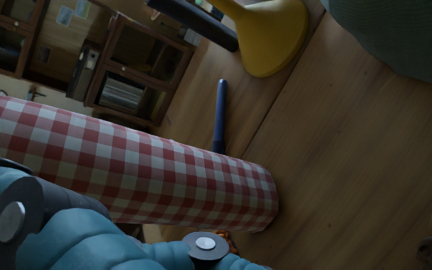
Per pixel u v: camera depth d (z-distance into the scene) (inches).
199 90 15.31
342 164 6.97
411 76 5.62
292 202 7.97
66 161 4.67
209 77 14.72
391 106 6.26
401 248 5.20
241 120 11.19
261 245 8.47
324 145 7.60
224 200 6.78
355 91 7.22
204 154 7.14
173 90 90.44
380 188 5.97
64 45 80.72
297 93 9.02
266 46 9.67
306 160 7.97
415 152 5.52
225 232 9.76
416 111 5.72
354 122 7.00
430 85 5.57
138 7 86.28
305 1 9.88
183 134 15.46
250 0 13.33
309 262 6.92
